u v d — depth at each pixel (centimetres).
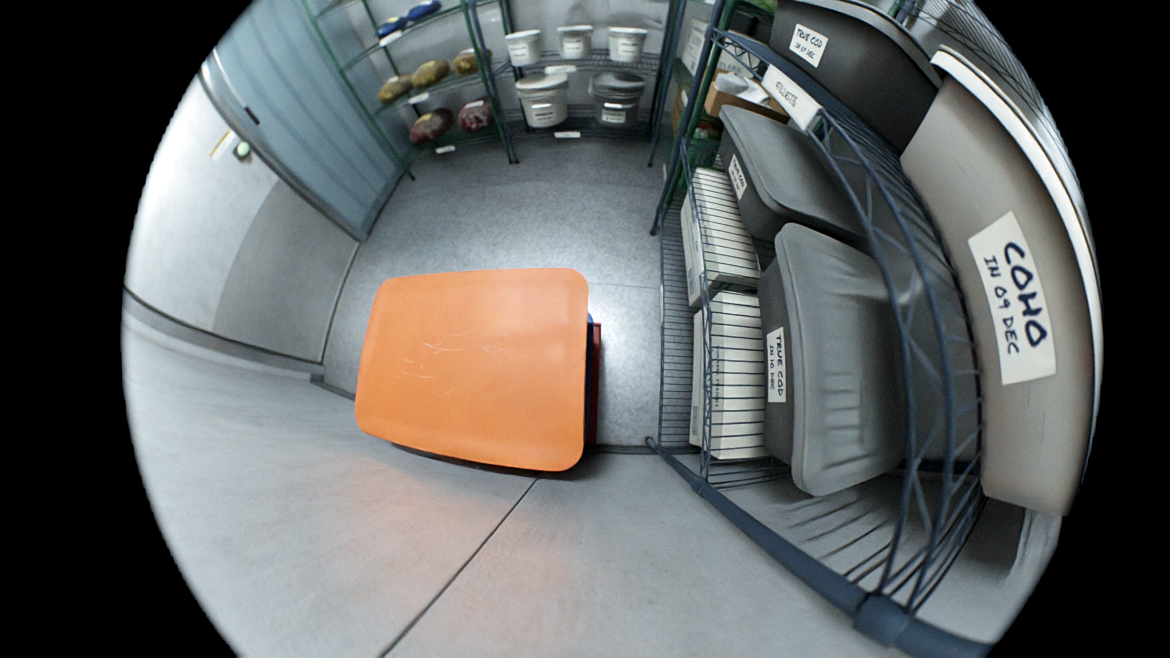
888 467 21.9
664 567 19.7
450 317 43.3
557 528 27.6
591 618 12.1
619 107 93.7
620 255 109.7
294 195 47.3
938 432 19.0
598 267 107.5
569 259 108.0
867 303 30.1
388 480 26.8
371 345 40.5
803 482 22.7
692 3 47.5
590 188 121.0
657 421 91.4
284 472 11.9
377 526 15.3
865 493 25.3
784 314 34.6
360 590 6.3
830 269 31.1
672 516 33.0
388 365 39.7
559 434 38.9
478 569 15.7
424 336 41.9
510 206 116.0
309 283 72.7
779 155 39.5
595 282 105.5
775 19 16.3
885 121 12.8
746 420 52.4
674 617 12.0
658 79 96.2
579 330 43.4
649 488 46.6
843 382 26.0
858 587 6.0
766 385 39.2
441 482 33.7
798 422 25.8
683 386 95.4
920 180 8.9
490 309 44.1
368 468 27.4
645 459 72.6
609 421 90.7
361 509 16.5
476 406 39.2
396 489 25.3
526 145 132.4
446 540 18.6
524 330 43.3
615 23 64.8
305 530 7.4
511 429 38.6
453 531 20.9
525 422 39.1
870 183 35.1
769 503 33.2
